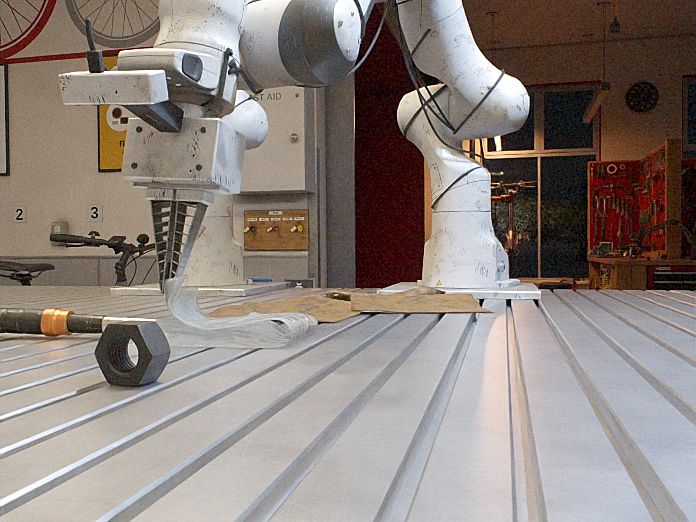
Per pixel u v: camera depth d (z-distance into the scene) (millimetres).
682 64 8316
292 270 3361
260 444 305
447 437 314
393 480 258
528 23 7541
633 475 296
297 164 3176
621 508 228
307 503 234
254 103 1383
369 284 6348
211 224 1352
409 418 349
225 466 274
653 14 7289
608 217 8404
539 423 338
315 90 3315
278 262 3377
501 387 425
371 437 315
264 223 3373
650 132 8418
